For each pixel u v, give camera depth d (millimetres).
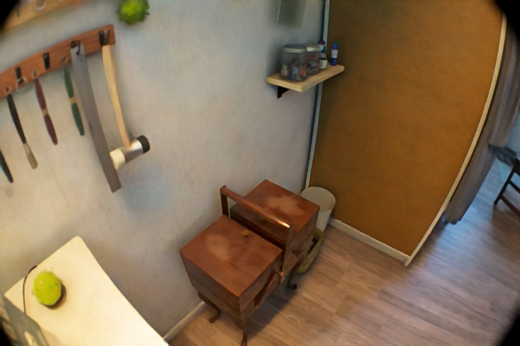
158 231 729
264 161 1055
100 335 309
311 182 1471
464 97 733
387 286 1223
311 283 1273
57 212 441
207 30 571
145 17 398
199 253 740
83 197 489
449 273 1223
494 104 609
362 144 1152
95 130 426
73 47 331
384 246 1342
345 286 1247
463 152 834
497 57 550
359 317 1103
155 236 726
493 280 1104
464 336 884
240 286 662
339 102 1120
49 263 396
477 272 1184
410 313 1077
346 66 1006
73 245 439
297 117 1128
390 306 1128
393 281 1242
